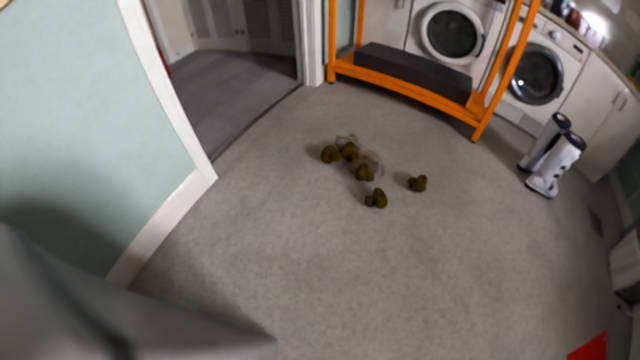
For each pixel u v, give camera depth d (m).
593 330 0.373
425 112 1.203
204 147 1.074
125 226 0.610
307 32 1.059
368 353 0.567
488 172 0.941
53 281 0.098
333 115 1.174
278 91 1.340
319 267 0.730
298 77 1.366
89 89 0.336
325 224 0.818
